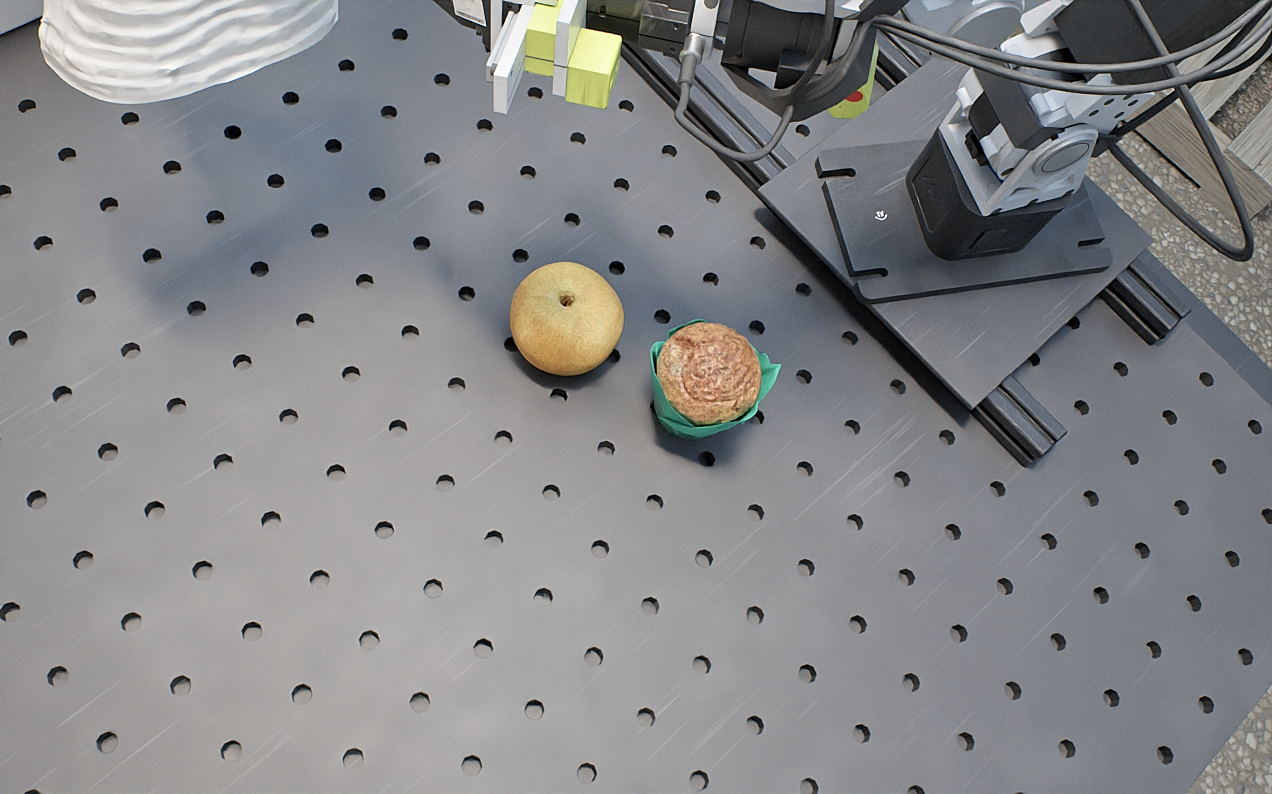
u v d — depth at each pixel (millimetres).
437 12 958
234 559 775
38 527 762
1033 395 916
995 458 891
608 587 807
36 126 865
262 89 906
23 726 718
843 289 924
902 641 827
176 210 858
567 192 917
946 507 870
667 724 780
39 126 865
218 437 802
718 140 942
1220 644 864
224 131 890
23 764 710
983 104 771
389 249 874
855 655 817
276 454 804
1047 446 867
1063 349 936
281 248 861
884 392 897
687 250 915
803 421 877
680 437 852
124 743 724
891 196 907
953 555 857
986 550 862
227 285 844
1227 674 857
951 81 970
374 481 808
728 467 854
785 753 785
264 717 742
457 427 832
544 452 835
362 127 908
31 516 764
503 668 776
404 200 891
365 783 737
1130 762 821
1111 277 924
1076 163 798
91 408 796
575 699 776
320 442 812
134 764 720
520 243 894
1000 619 844
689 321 892
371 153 901
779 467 860
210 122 889
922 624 834
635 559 817
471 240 888
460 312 865
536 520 816
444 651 774
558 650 786
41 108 871
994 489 895
